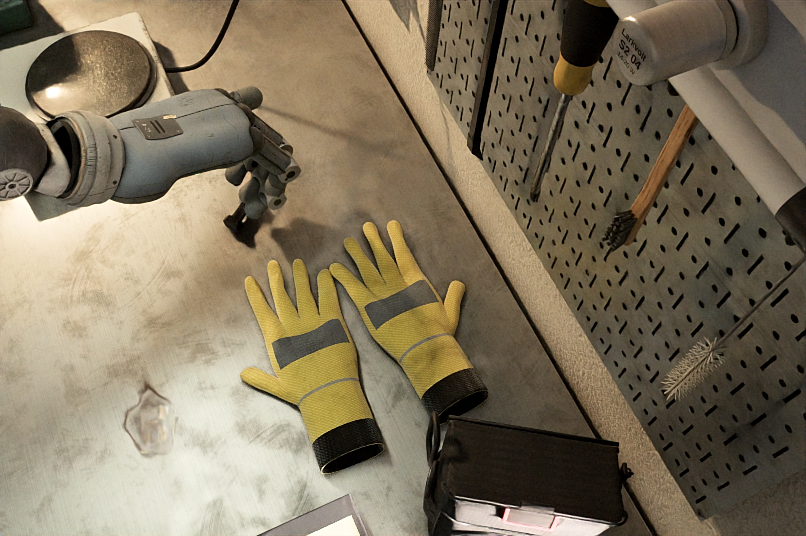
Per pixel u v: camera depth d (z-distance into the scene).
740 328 0.548
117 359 0.906
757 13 0.230
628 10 0.321
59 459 0.851
